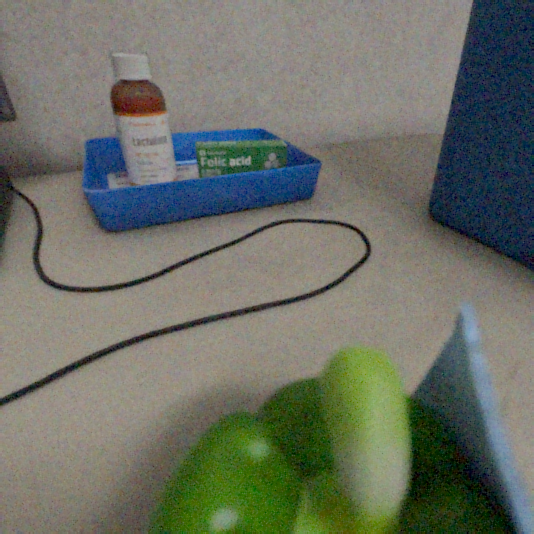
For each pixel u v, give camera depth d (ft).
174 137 1.362
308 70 1.610
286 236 0.965
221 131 1.437
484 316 0.711
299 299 0.718
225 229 0.984
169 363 0.574
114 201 0.868
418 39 1.817
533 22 0.690
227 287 0.755
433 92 2.095
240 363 0.580
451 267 0.866
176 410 0.502
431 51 1.906
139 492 0.411
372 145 1.895
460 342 0.213
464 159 0.927
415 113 2.122
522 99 0.754
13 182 1.210
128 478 0.423
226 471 0.208
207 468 0.210
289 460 0.233
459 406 0.240
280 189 1.093
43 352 0.582
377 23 1.647
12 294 0.704
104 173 1.290
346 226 1.024
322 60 1.616
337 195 1.244
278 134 1.728
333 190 1.284
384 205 1.185
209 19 1.297
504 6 0.725
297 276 0.802
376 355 0.188
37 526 0.378
